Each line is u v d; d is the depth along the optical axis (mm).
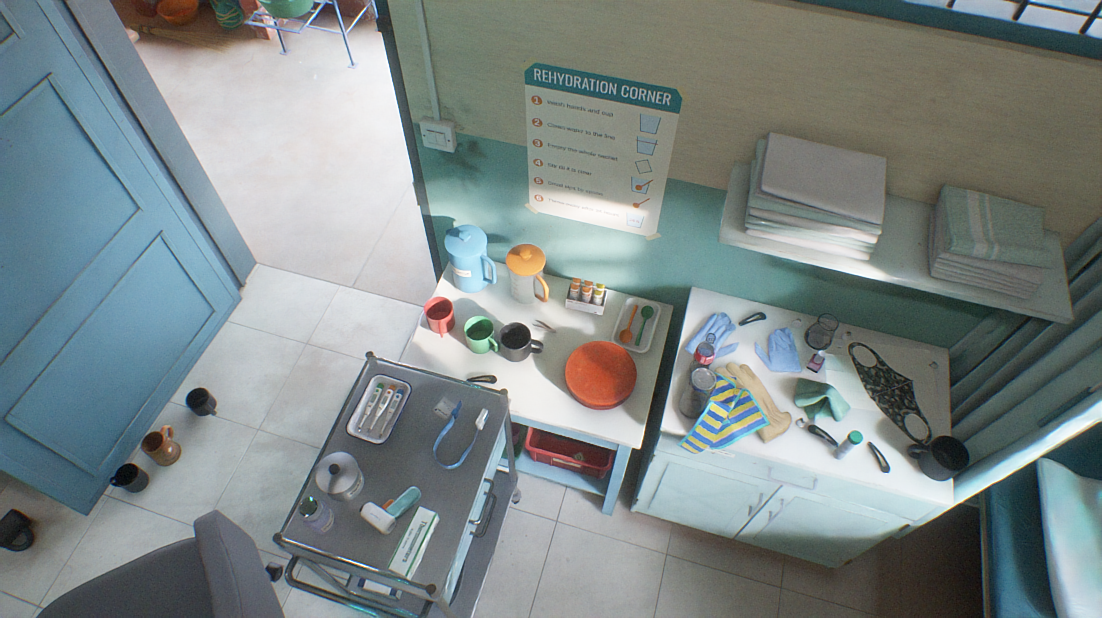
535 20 1414
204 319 2746
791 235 1387
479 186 1902
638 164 1658
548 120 1628
